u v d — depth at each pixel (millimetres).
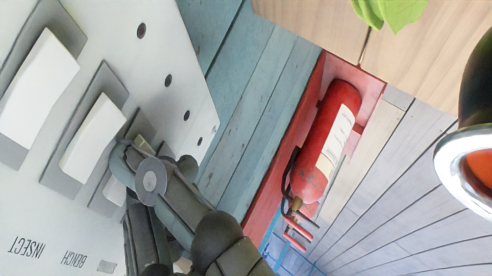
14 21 123
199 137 299
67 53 134
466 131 128
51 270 206
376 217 2822
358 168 2409
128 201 196
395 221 2577
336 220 3784
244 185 710
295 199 900
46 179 168
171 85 228
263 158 762
